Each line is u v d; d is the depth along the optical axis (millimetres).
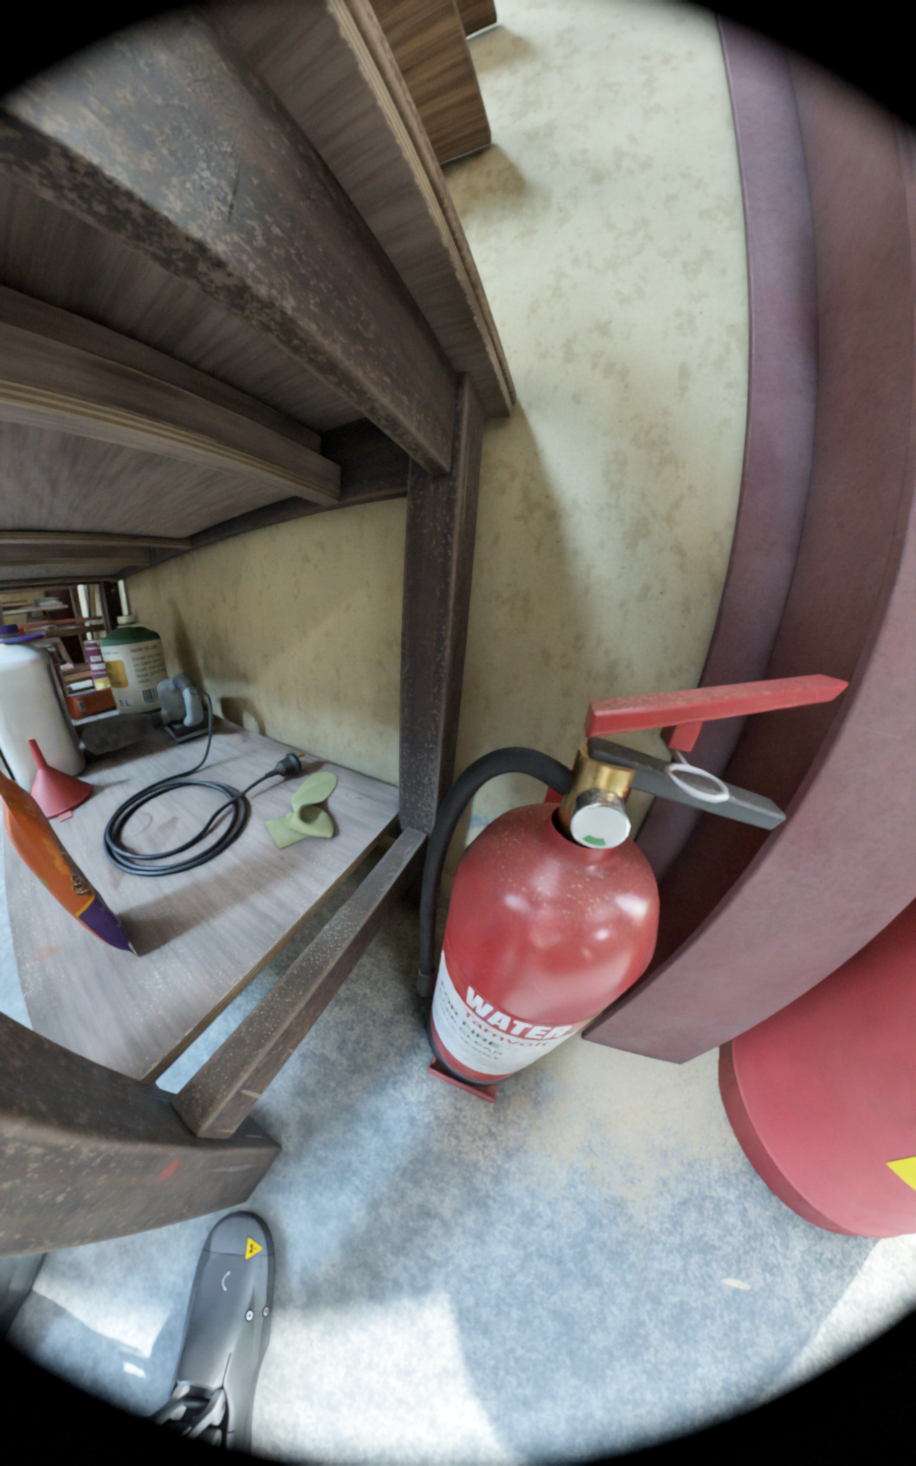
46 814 274
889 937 106
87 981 138
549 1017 122
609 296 167
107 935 152
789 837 122
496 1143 178
